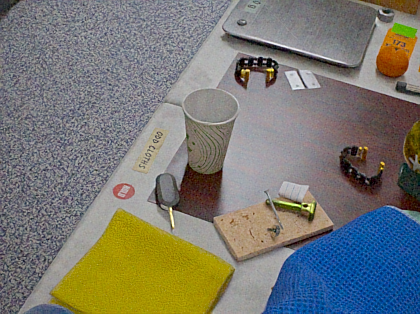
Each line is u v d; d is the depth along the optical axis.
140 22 2.600
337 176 1.031
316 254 0.762
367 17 1.314
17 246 1.816
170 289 0.850
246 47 1.253
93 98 2.266
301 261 0.748
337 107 1.146
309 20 1.290
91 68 2.380
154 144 1.054
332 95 1.168
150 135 1.068
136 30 2.560
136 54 2.453
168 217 0.954
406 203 1.001
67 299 0.827
